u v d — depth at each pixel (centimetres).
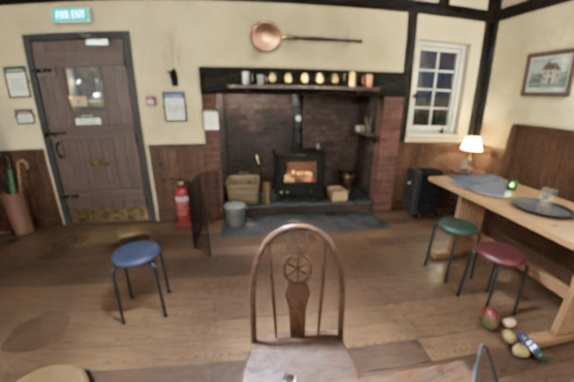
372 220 334.0
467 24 300.5
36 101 264.9
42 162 286.2
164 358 149.8
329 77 297.0
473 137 315.6
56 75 260.8
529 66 262.3
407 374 64.8
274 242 280.9
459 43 310.8
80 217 311.7
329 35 286.2
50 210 304.5
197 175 289.5
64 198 301.4
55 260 240.5
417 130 344.3
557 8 227.9
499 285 212.9
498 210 173.1
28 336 158.0
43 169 288.7
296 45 285.2
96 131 283.4
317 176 344.7
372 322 178.1
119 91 275.6
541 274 175.7
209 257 252.2
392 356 152.9
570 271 191.5
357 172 413.8
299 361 100.0
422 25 294.9
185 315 182.2
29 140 276.9
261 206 341.0
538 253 217.7
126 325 171.7
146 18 257.7
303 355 102.5
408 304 194.1
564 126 234.0
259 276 225.7
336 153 407.7
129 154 297.4
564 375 135.5
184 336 165.3
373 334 168.5
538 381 133.6
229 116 370.0
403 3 283.6
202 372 142.5
